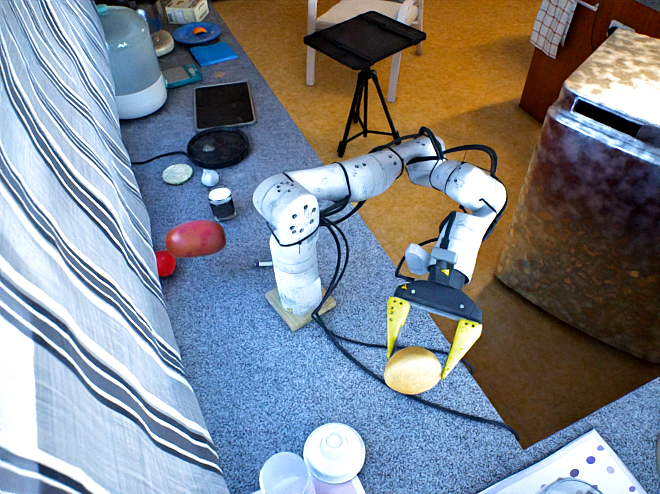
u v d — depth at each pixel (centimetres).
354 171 98.1
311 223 91.0
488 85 339.9
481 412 95.1
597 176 157.9
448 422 93.9
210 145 151.6
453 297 78.3
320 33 252.1
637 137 145.5
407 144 110.6
